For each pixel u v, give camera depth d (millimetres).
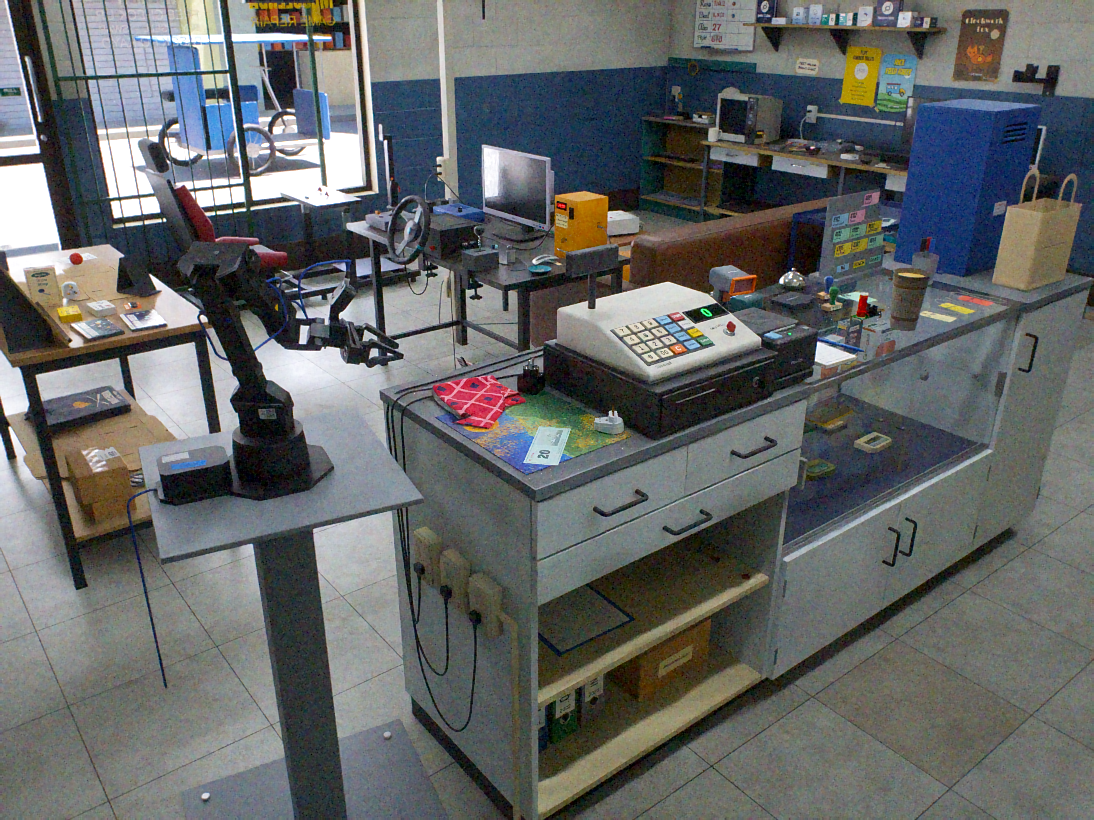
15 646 2663
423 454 1953
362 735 2328
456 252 3808
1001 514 3037
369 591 2913
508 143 7092
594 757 2150
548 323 4463
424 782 2189
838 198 2735
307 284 6024
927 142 2850
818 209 4432
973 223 2799
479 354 4850
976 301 2641
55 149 5214
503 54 6808
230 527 1498
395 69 6319
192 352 4867
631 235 5519
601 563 1813
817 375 2680
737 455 1949
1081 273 5630
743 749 2304
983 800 2160
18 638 2696
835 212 2728
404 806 2124
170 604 2849
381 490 1611
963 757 2282
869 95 6433
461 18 6501
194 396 4332
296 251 6303
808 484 2610
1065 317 2835
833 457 2764
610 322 1889
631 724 2248
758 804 2147
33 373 2627
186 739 2331
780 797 2166
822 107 6762
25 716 2404
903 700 2467
